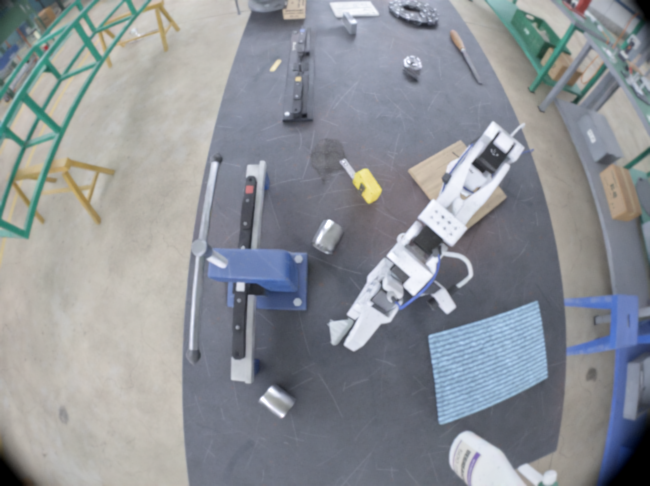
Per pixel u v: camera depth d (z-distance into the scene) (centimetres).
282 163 56.3
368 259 49.3
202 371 43.1
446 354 42.7
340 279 48.2
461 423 38.3
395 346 44.0
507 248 49.0
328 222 47.6
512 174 54.7
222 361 43.7
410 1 78.1
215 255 30.2
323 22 74.5
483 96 63.0
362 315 33.3
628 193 109.1
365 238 50.6
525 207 51.9
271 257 34.5
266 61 67.9
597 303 91.3
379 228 51.2
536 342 41.8
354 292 47.4
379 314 32.8
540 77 159.8
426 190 52.5
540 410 36.9
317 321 45.9
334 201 53.2
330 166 55.7
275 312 46.6
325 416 40.3
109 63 200.2
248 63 68.0
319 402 41.2
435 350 43.0
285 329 45.6
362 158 56.3
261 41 71.6
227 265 34.3
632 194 108.9
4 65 181.2
